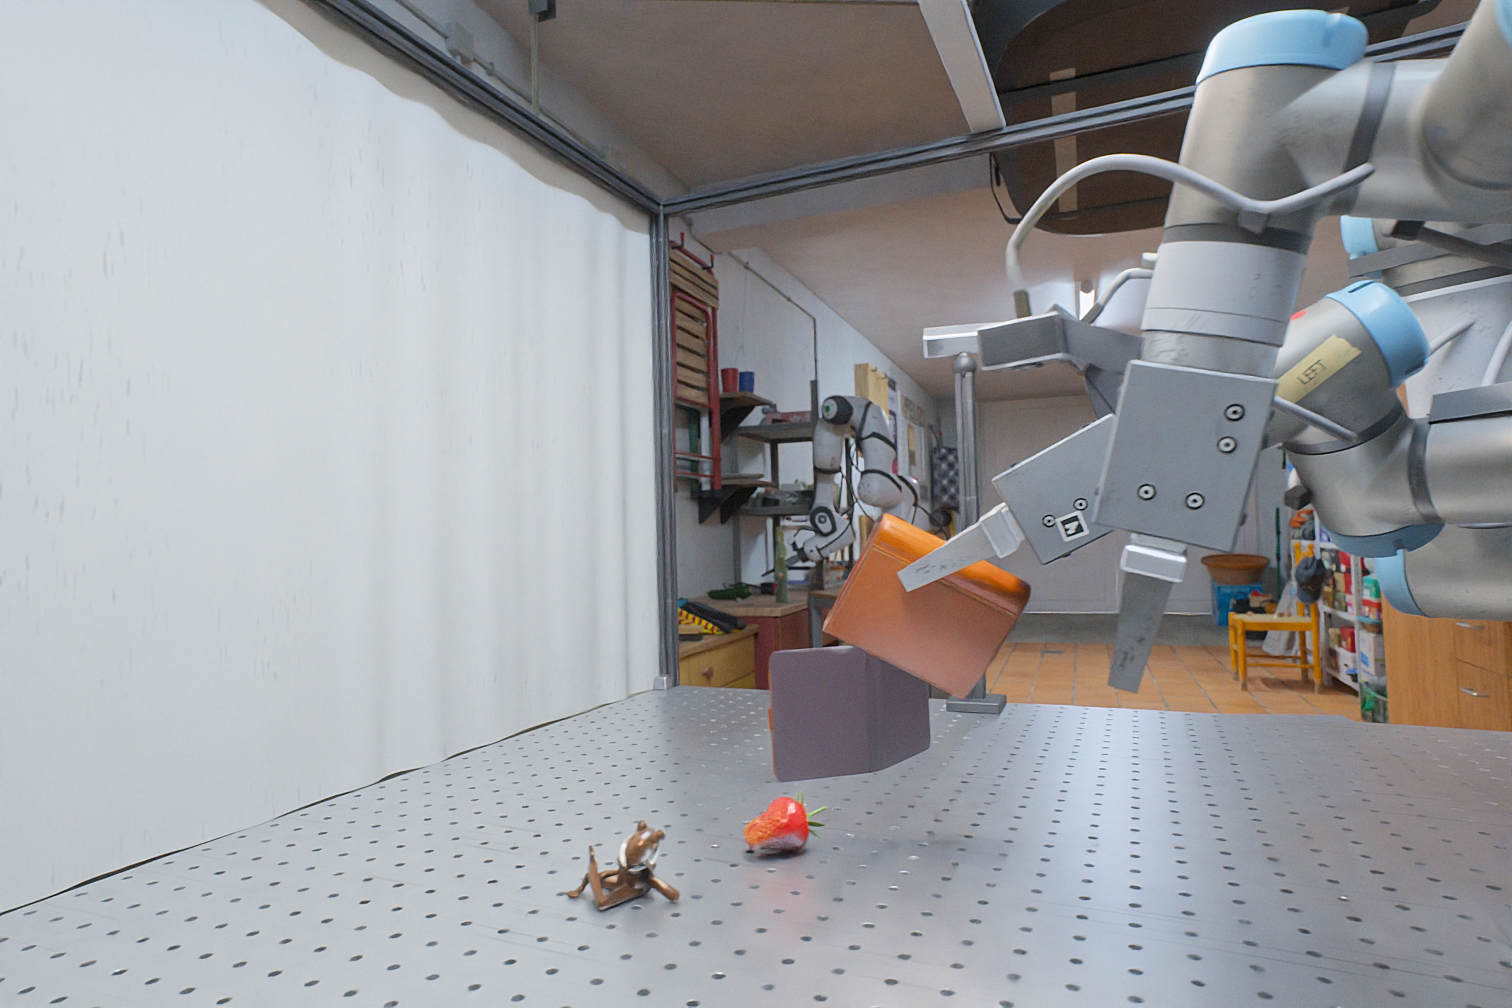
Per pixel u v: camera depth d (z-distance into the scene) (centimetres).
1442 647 333.3
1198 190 38.2
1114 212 231.0
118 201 57.7
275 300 67.4
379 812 66.7
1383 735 81.5
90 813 55.0
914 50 250.3
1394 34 153.1
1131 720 90.2
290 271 68.9
